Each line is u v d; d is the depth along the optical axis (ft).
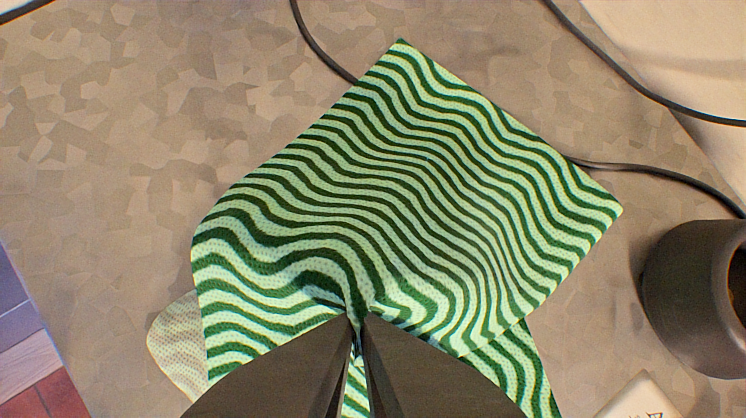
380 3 0.903
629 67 0.929
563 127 0.877
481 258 0.640
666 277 0.749
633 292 0.808
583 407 0.749
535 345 0.766
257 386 0.262
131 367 0.693
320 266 0.460
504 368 0.745
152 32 0.836
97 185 0.756
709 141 0.924
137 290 0.722
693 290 0.699
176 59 0.828
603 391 0.759
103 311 0.708
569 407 0.746
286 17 0.873
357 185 0.646
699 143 0.946
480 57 0.896
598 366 0.768
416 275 0.502
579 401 0.751
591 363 0.768
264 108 0.822
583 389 0.756
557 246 0.764
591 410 0.749
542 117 0.877
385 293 0.457
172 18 0.848
